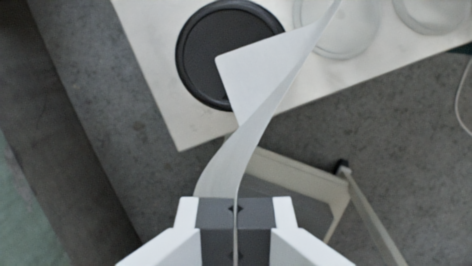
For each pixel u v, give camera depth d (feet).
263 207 0.344
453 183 4.299
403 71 4.041
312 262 0.272
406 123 4.175
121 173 4.568
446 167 4.259
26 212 3.013
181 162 4.478
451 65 3.977
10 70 3.462
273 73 0.935
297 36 0.911
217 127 1.446
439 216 4.411
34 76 3.831
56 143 3.812
